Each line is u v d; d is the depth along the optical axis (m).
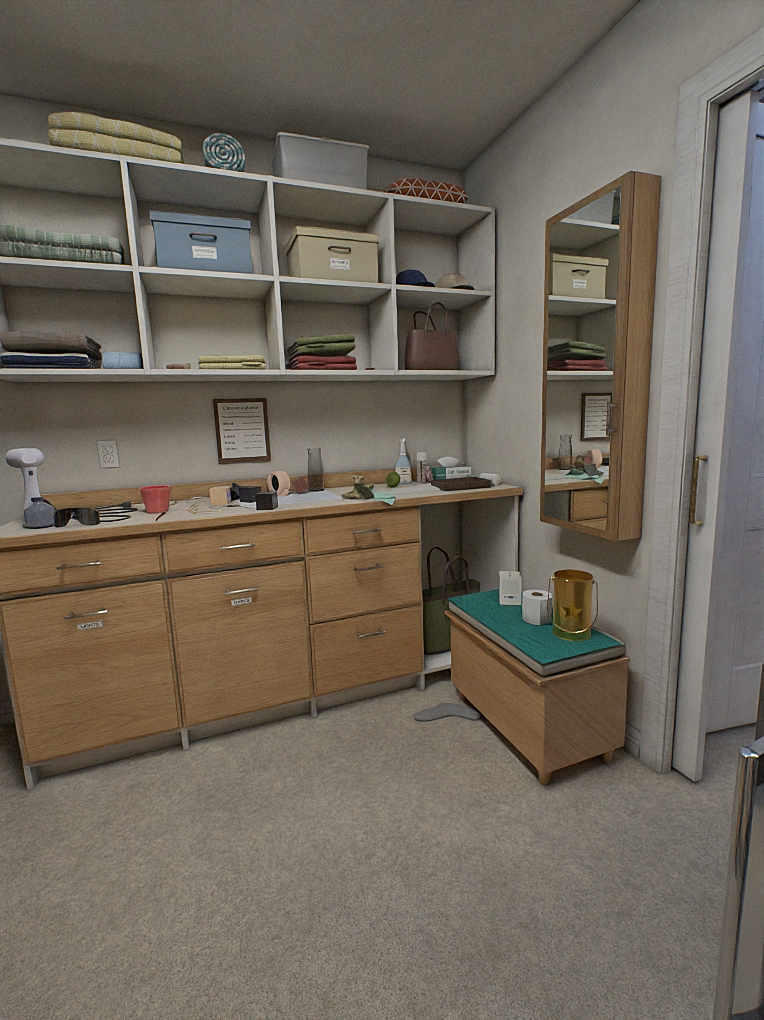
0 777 1.750
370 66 1.706
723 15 1.262
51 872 1.366
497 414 2.373
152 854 1.412
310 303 2.284
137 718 1.762
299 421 2.345
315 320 2.304
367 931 1.178
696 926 1.164
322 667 1.996
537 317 2.037
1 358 1.673
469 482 2.193
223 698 1.866
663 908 1.209
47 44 1.560
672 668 1.593
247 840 1.448
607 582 1.812
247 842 1.442
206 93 1.815
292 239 2.019
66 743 1.689
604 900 1.234
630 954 1.109
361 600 2.016
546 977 1.069
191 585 1.763
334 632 1.993
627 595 1.730
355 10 1.471
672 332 1.461
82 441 2.033
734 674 1.820
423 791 1.615
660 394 1.533
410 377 2.334
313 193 1.972
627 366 1.520
